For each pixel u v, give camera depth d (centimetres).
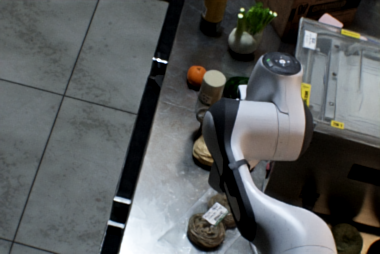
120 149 333.8
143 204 234.4
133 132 256.3
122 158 331.5
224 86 258.6
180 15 288.9
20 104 338.4
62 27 367.0
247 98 163.4
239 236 233.5
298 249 137.8
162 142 248.1
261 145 153.8
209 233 228.9
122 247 225.2
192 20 279.9
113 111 344.4
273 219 141.9
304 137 154.9
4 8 368.0
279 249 139.5
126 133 339.0
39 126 333.6
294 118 154.8
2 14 365.7
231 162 148.7
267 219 142.1
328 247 139.4
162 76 270.1
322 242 139.2
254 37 268.7
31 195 314.2
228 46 275.6
